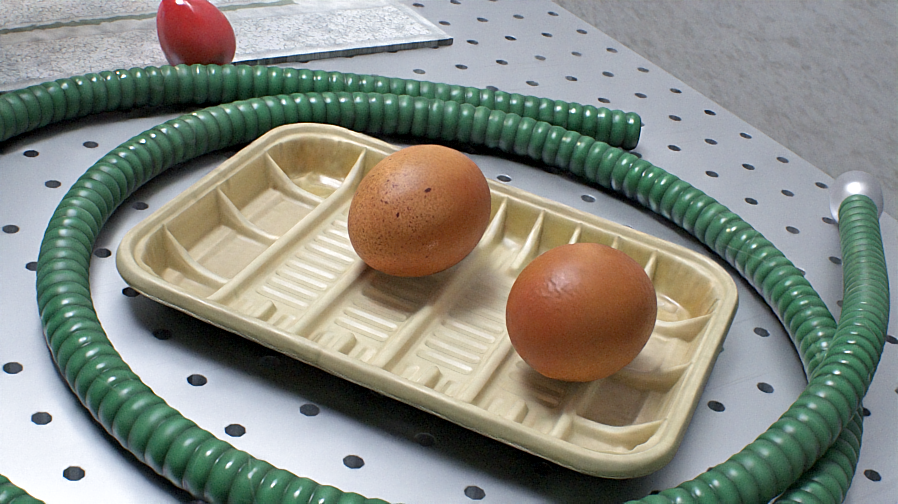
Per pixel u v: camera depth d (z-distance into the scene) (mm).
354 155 501
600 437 392
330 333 417
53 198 459
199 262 437
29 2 601
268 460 361
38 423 362
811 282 504
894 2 686
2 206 449
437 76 612
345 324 424
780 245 526
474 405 394
